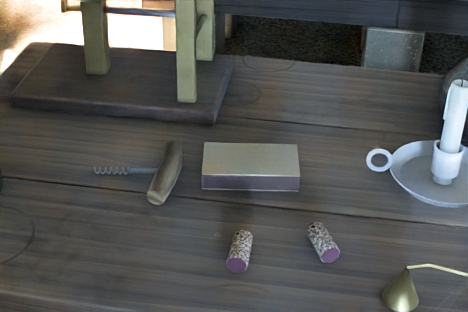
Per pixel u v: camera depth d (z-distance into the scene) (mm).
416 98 1024
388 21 2522
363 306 689
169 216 798
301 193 836
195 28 904
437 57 2952
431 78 1076
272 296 699
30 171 864
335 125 960
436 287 710
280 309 685
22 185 840
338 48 3001
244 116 975
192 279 717
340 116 979
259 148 871
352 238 771
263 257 745
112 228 779
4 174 858
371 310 684
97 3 960
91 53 1003
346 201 824
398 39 2529
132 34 3110
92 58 1007
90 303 687
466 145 925
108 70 1025
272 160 851
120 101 959
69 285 706
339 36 3101
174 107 948
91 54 1004
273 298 697
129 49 1089
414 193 811
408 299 680
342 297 698
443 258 746
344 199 827
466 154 888
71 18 3250
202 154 899
